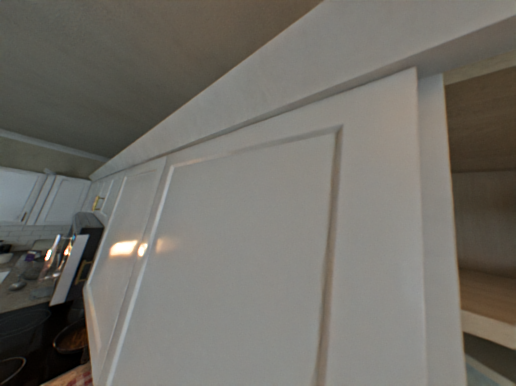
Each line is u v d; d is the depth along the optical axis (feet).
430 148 0.392
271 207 0.597
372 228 0.372
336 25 0.441
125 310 1.124
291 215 0.537
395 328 0.309
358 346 0.334
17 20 1.662
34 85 2.717
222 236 0.726
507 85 0.387
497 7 0.308
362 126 0.446
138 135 4.330
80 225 2.380
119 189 2.443
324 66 0.507
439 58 0.385
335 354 0.354
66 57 2.053
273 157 0.657
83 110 3.354
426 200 0.372
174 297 0.836
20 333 2.598
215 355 0.580
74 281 2.156
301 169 0.559
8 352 2.287
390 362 0.301
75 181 6.151
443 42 0.353
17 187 5.115
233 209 0.727
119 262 1.573
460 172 0.935
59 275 2.168
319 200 0.491
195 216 0.915
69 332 2.693
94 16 1.532
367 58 0.444
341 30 0.442
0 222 4.881
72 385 1.984
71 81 2.498
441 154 0.377
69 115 3.663
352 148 0.447
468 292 0.478
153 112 3.092
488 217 0.838
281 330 0.461
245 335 0.527
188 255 0.856
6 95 3.146
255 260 0.580
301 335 0.426
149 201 1.416
